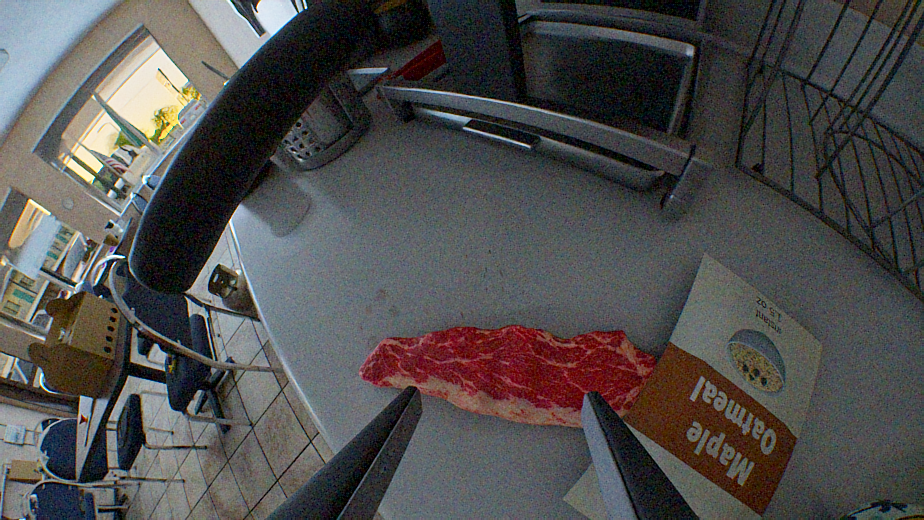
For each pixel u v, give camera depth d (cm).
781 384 5.9
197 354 70.1
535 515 7.5
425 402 11.4
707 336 8.0
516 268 13.8
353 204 20.4
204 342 82.7
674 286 10.6
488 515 8.0
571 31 26.7
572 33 26.8
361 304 15.3
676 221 12.2
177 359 78.5
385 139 24.3
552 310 12.1
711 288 9.0
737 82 16.3
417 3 35.9
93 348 45.1
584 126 11.5
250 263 21.0
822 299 6.8
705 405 6.8
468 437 10.1
